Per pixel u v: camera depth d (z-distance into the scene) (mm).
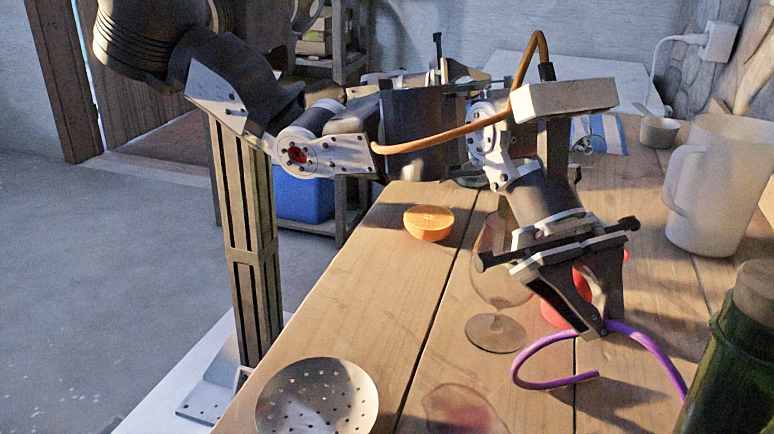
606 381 550
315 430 482
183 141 3411
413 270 711
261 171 829
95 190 2789
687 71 1629
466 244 771
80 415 1560
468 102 547
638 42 1989
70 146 3001
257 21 693
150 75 589
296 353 570
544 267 429
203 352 1137
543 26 2057
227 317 1237
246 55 589
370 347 582
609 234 458
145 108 3432
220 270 2209
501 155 467
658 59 1995
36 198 2693
